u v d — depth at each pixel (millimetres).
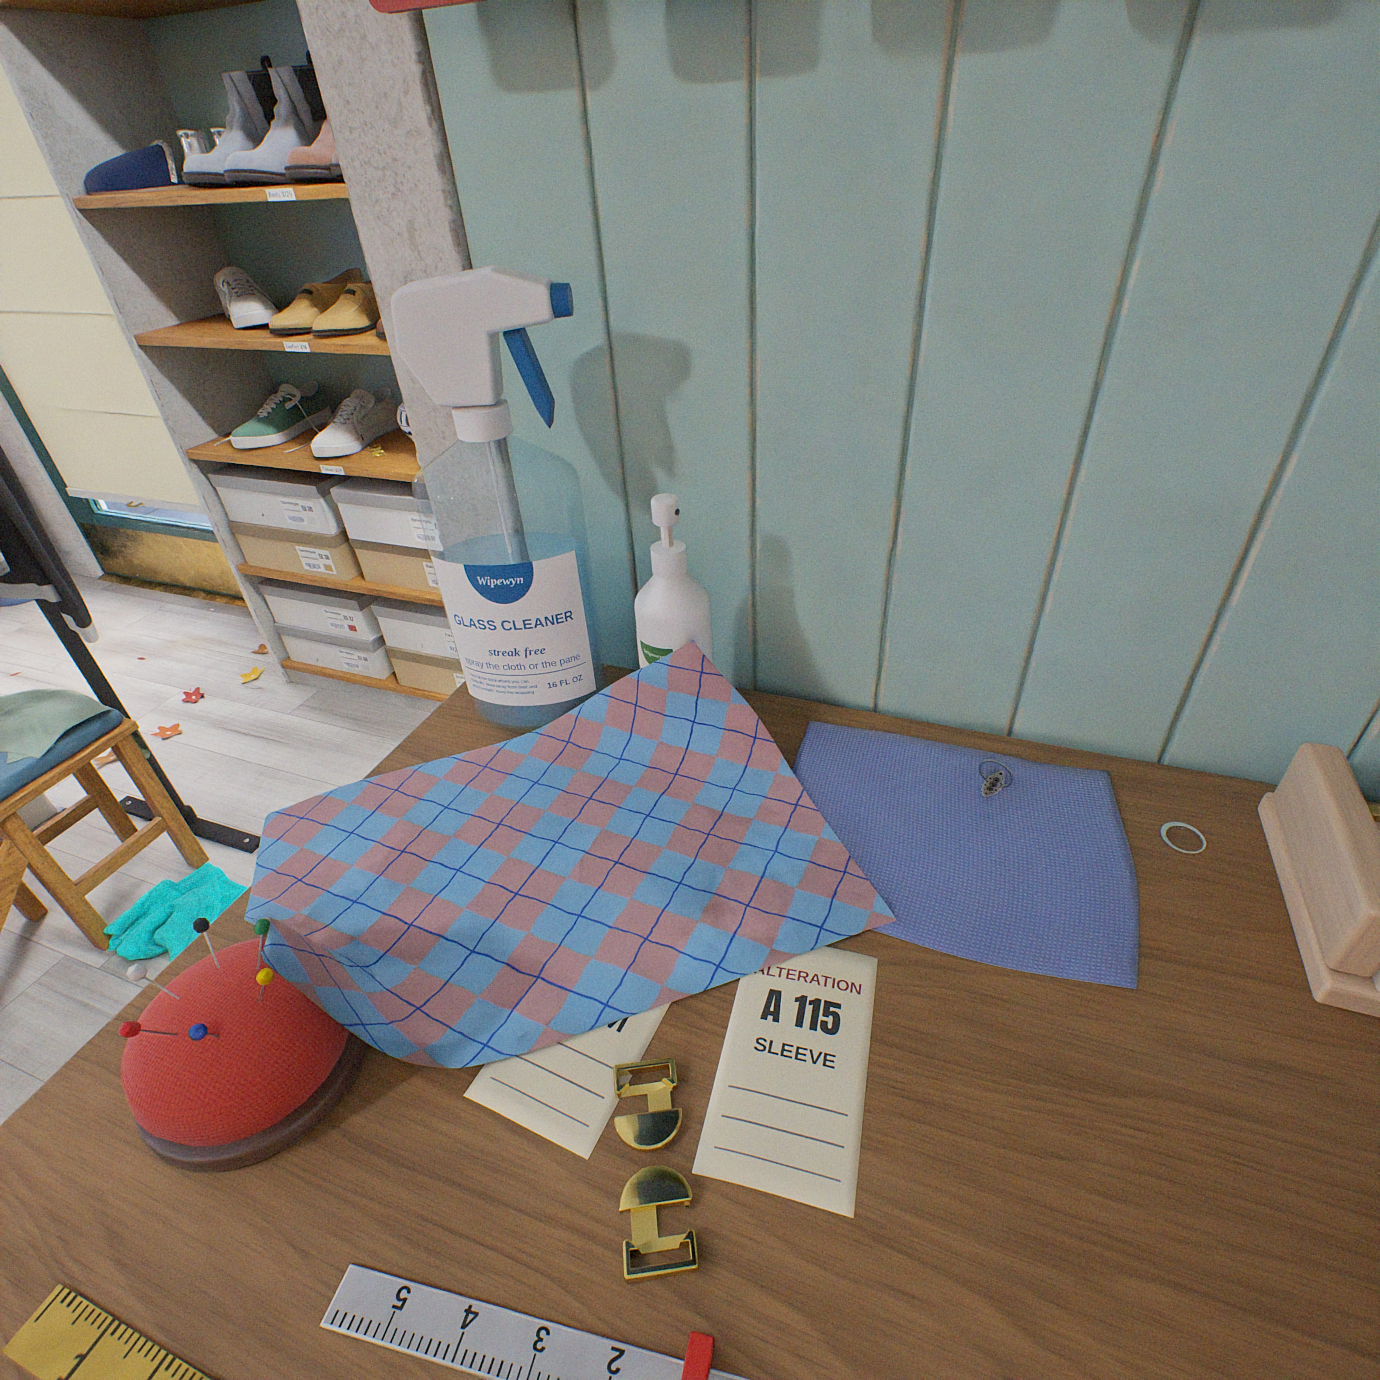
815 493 446
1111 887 381
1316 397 337
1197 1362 237
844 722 498
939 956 356
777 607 500
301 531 1779
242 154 1318
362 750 1878
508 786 465
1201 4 284
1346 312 320
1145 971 344
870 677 505
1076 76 306
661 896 391
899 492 432
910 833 417
